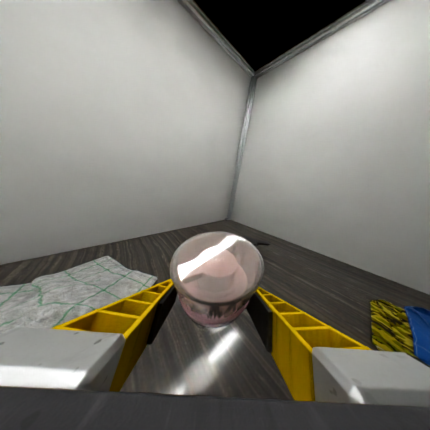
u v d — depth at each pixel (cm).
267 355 19.0
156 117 40.0
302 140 47.8
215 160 60.7
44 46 24.7
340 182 42.2
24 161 28.1
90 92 30.2
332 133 41.6
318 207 47.9
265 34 59.9
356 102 36.8
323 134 43.2
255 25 55.3
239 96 55.8
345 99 38.2
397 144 33.1
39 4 23.0
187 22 36.3
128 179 41.5
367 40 33.6
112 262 34.8
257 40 58.5
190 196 59.4
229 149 63.5
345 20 34.5
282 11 61.1
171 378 16.0
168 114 41.8
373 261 39.9
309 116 45.1
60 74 26.9
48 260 34.3
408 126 31.5
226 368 17.3
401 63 30.7
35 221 32.4
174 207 56.2
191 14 36.0
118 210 43.1
